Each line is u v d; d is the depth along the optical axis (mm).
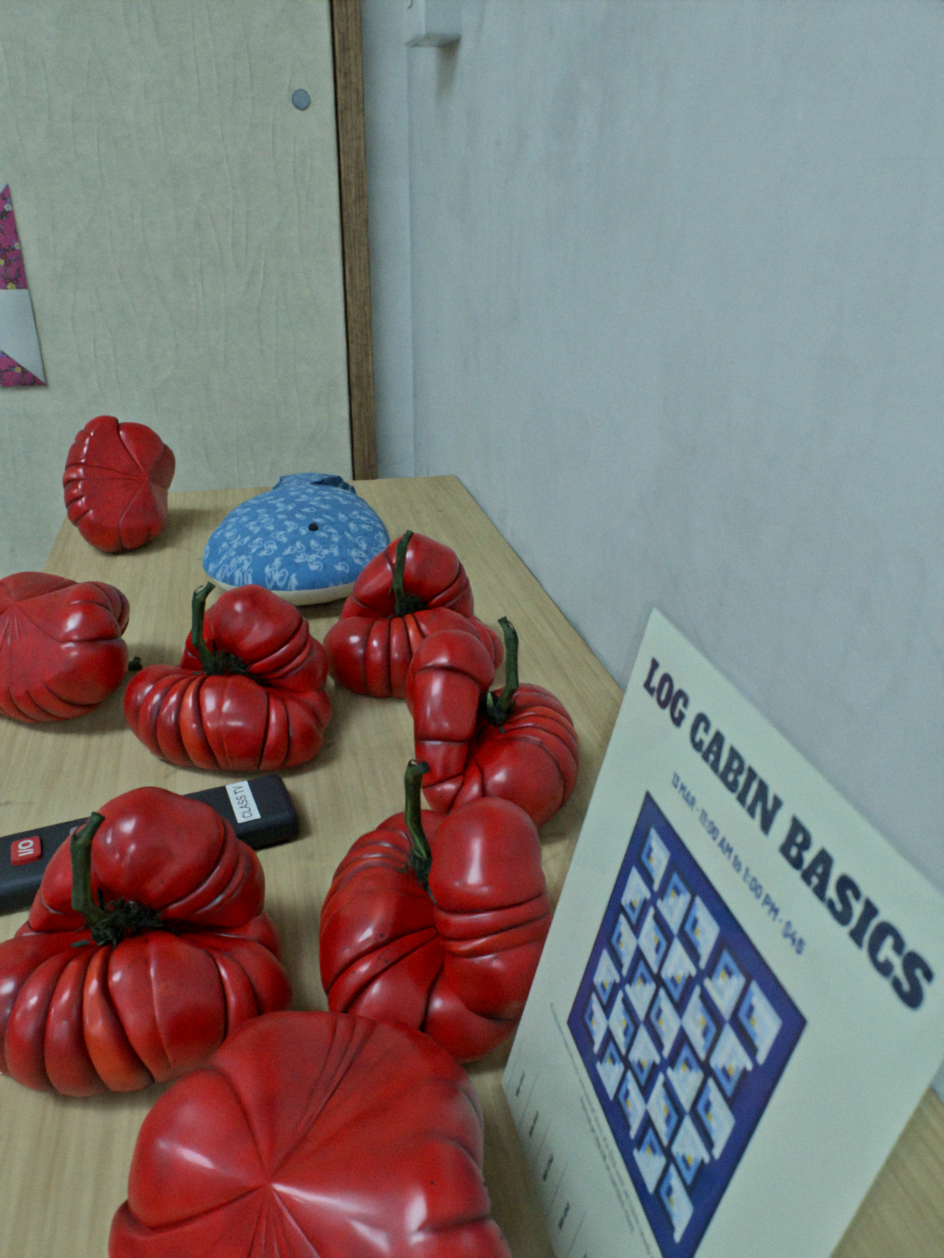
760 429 427
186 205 1083
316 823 488
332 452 1250
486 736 490
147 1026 323
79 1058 321
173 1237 247
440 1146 236
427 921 367
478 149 838
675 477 516
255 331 1161
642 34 503
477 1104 269
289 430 1224
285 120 1069
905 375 331
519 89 711
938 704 331
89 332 1117
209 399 1183
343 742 557
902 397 333
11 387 1123
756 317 421
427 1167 231
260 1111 254
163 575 783
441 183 989
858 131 342
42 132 1020
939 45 301
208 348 1156
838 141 354
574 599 702
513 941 337
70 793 510
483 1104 342
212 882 359
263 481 1245
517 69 711
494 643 613
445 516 921
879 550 354
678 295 492
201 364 1163
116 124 1032
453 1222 223
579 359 643
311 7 1027
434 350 1106
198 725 504
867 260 344
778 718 436
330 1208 230
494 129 784
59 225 1062
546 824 489
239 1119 254
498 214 797
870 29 331
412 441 1301
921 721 340
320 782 520
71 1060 320
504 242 788
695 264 471
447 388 1057
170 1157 253
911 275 323
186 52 1019
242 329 1156
